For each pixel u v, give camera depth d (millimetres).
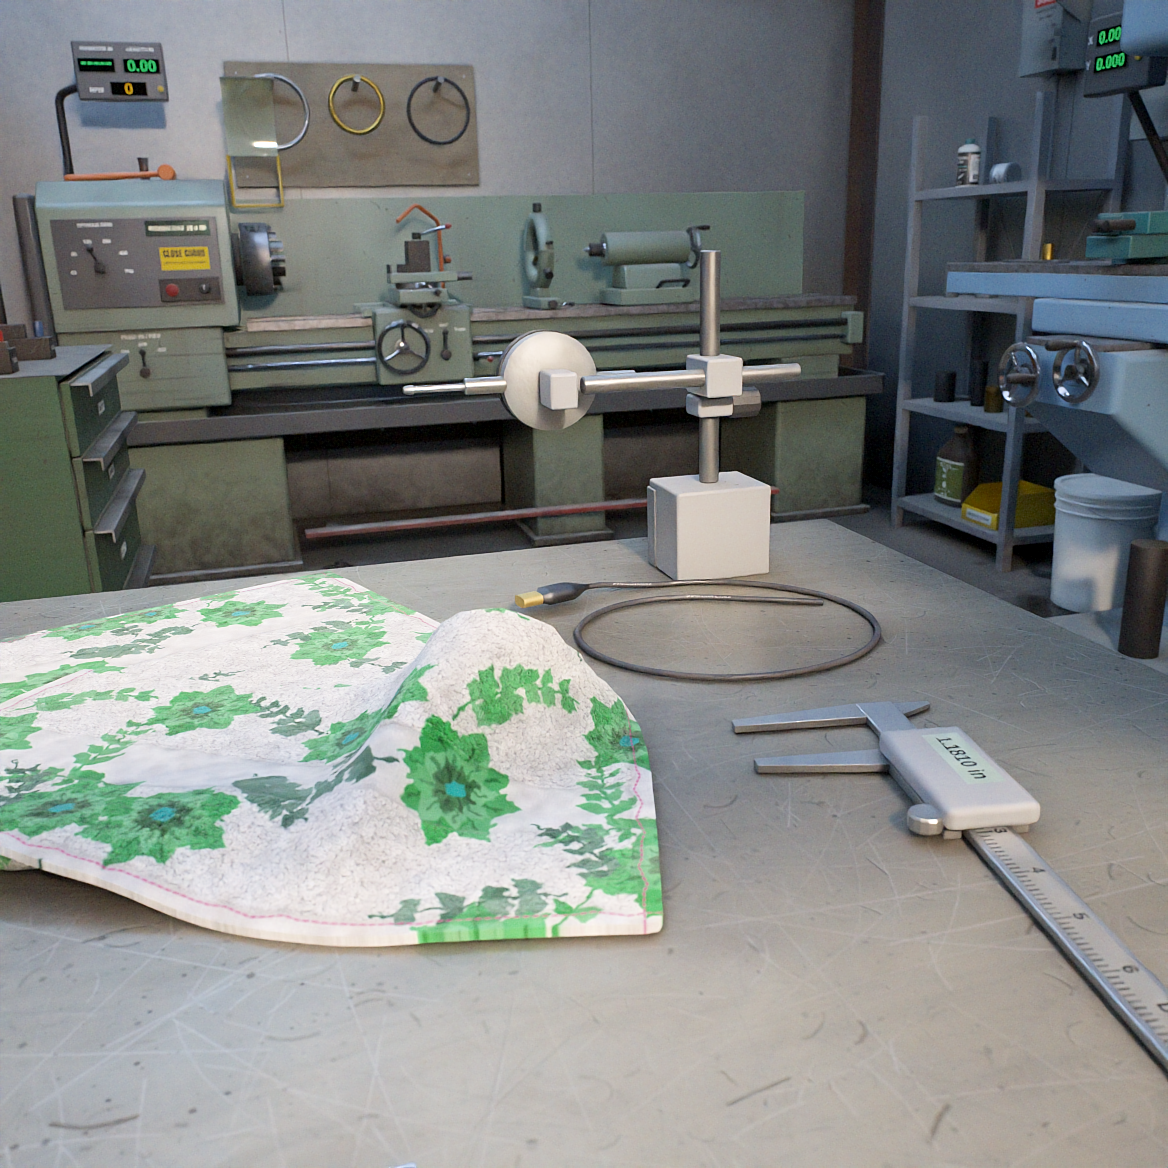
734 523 652
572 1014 290
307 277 4320
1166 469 2297
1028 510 3782
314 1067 273
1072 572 3282
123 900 347
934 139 4363
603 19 4520
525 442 4231
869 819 383
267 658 541
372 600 626
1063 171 3699
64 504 2013
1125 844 363
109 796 387
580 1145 247
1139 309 2242
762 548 662
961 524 3896
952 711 468
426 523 3948
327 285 4349
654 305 4213
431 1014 291
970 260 4226
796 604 611
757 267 4833
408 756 376
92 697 480
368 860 343
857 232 5081
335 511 4762
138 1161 247
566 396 605
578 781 405
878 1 4733
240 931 326
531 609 615
